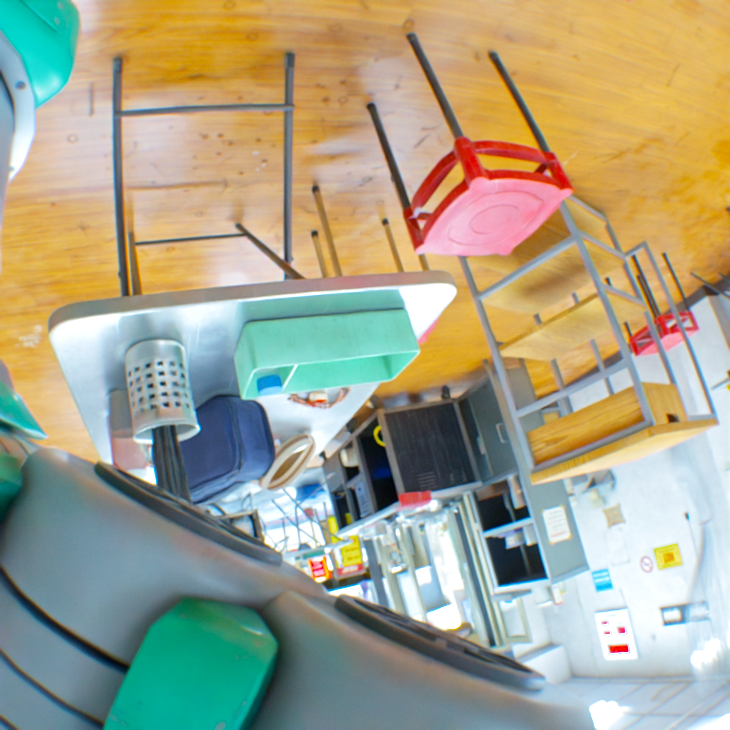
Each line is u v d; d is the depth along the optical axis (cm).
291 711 9.9
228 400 108.8
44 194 145.3
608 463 227.0
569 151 191.3
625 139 189.7
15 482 12.0
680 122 183.8
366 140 164.9
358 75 139.6
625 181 217.7
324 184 179.9
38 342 219.6
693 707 321.4
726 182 233.5
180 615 10.6
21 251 164.3
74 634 10.6
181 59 119.4
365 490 435.9
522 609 531.5
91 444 356.4
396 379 387.2
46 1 23.8
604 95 164.6
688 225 270.1
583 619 532.5
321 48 128.1
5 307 189.0
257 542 17.1
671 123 183.8
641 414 181.3
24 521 11.8
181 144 146.2
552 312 342.2
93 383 90.7
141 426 77.9
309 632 10.7
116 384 93.6
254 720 10.1
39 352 227.4
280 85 136.4
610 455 188.6
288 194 138.8
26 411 20.5
